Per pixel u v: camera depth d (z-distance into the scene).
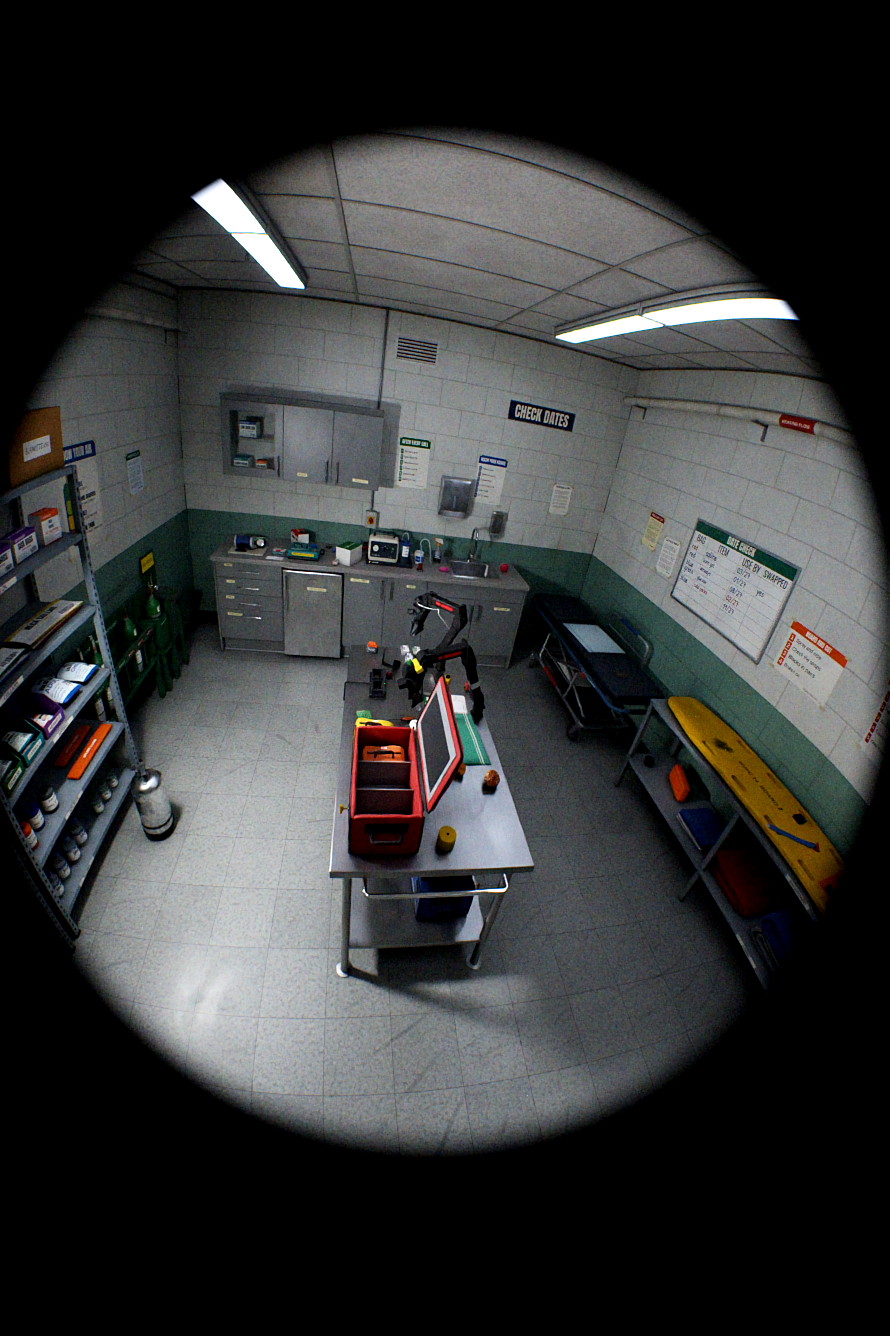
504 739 3.507
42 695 1.666
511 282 2.140
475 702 2.202
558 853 2.635
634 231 1.217
